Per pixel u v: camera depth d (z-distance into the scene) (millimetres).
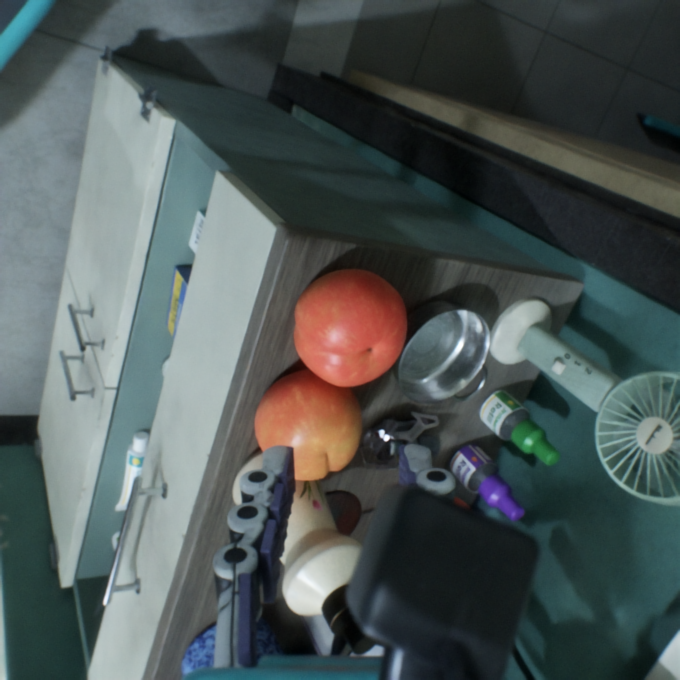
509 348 604
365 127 977
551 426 667
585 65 1577
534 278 592
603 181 802
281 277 473
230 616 193
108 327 894
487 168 756
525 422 611
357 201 655
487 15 1399
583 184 755
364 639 427
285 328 497
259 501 249
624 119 1718
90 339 983
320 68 1294
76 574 1033
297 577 451
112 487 972
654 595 568
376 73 1352
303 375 491
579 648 625
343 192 674
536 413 684
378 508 121
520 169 757
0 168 1136
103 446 932
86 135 1169
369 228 564
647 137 1787
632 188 768
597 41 1558
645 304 591
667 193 732
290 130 981
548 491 665
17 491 1193
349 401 487
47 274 1259
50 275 1263
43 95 1110
